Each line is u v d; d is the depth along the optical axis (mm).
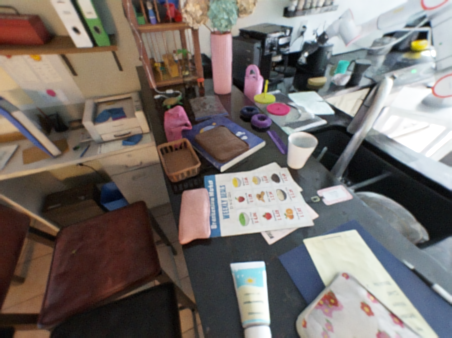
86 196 1473
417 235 724
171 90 1050
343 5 1655
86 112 1228
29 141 1295
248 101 970
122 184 1425
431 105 1195
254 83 969
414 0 1106
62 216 1468
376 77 1512
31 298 1345
